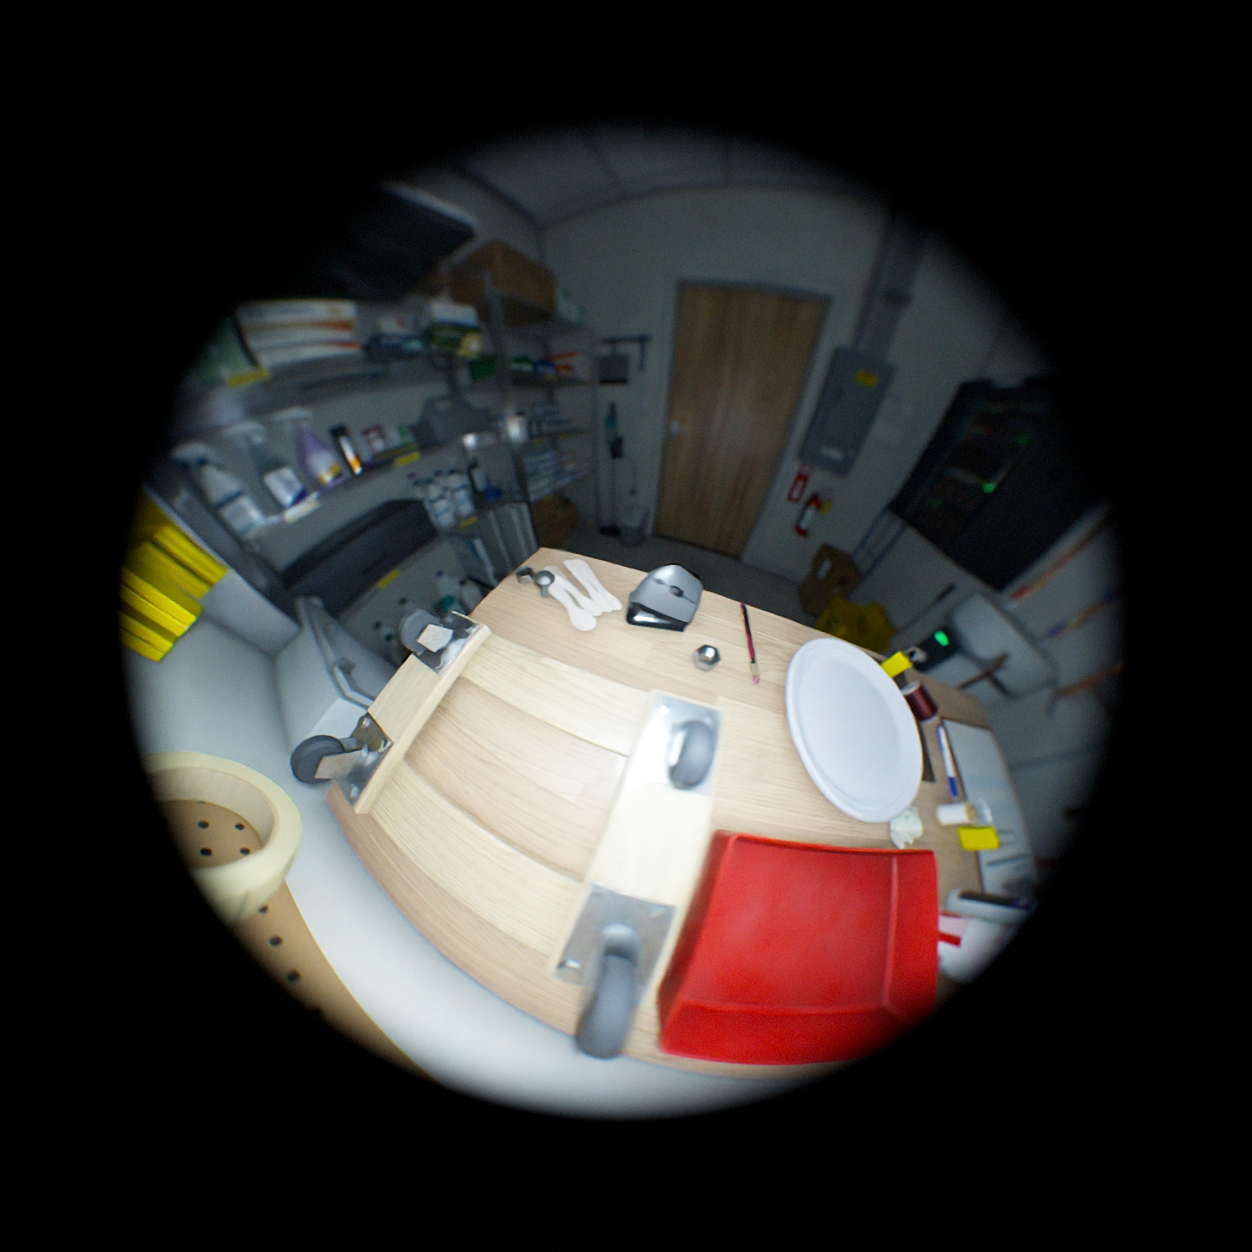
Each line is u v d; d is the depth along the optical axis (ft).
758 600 5.234
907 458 2.340
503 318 1.983
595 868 0.359
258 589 0.505
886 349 1.298
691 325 2.609
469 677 0.737
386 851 0.331
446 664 0.692
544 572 1.003
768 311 1.909
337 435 1.140
